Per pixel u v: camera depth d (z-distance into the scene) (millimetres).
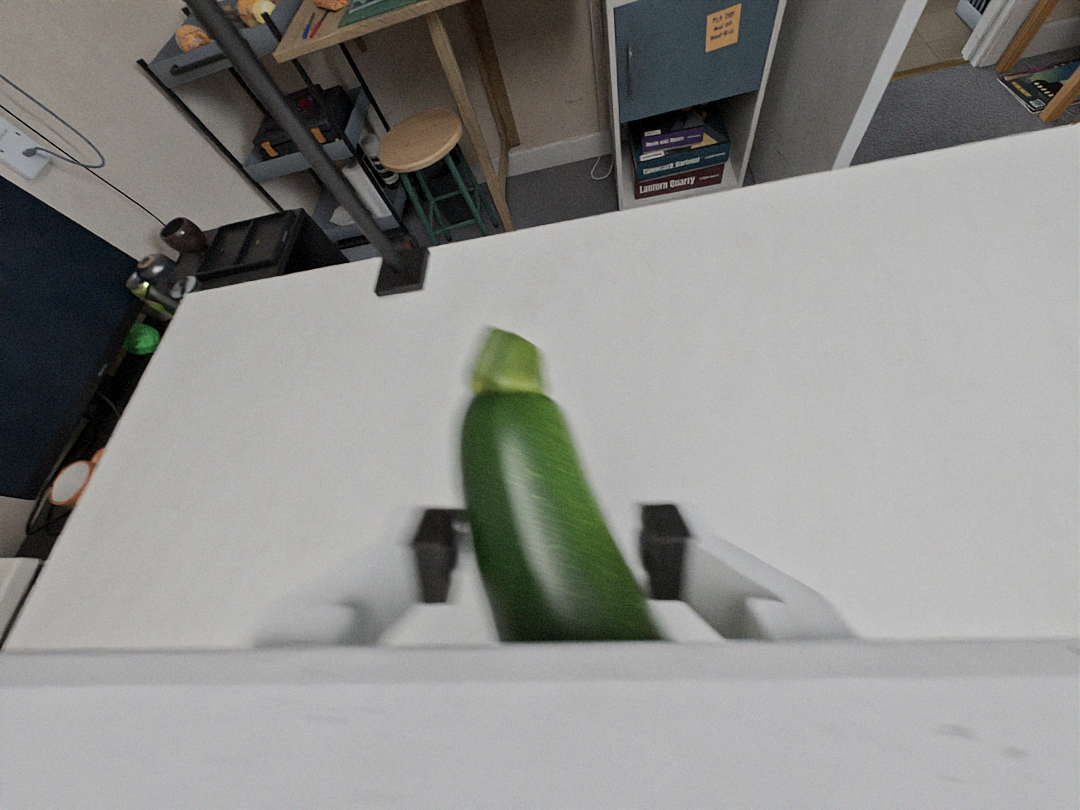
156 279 774
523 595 83
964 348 287
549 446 92
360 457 372
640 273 386
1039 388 266
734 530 273
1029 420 259
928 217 339
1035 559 230
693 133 1251
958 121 1307
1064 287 289
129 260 881
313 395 420
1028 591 225
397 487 349
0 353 689
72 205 953
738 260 366
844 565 250
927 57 1461
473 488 92
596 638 80
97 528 413
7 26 874
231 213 1353
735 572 76
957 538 242
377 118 1554
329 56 1376
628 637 81
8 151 843
